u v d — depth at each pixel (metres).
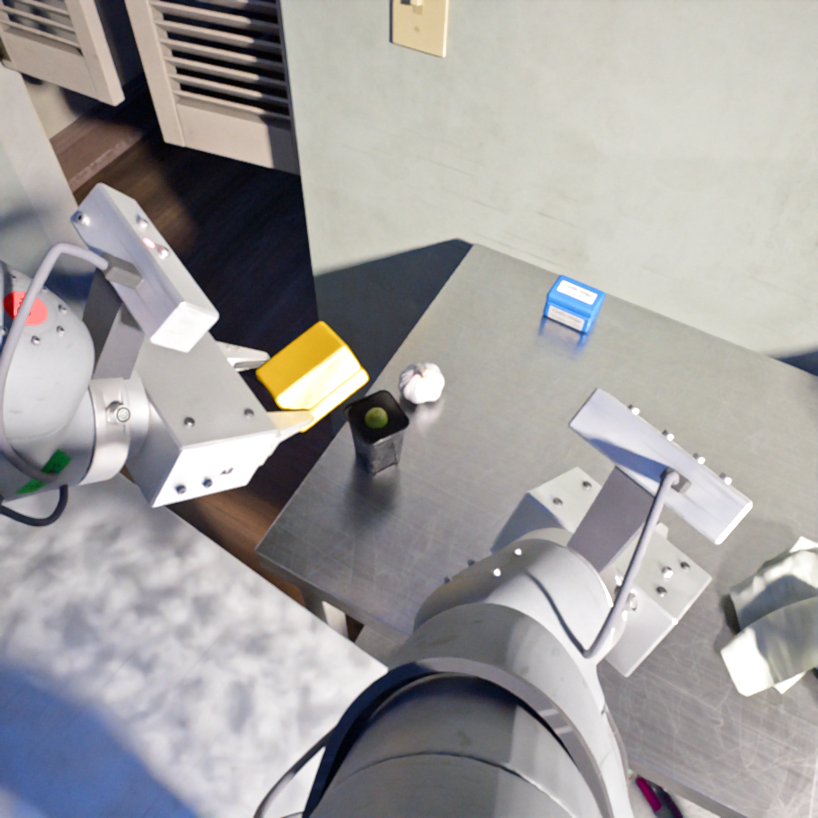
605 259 0.924
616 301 0.921
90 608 0.676
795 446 0.799
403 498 0.753
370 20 0.833
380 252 1.135
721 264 0.843
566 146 0.830
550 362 0.861
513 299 0.919
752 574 0.711
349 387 0.506
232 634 0.665
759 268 0.821
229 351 0.485
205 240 2.213
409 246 1.091
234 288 2.098
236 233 2.233
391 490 0.759
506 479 0.769
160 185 2.363
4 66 1.418
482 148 0.891
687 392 0.840
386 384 0.838
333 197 1.094
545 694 0.199
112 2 2.202
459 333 0.885
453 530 0.734
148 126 2.529
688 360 0.867
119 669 0.644
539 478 0.770
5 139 1.493
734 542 0.730
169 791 0.588
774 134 0.700
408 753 0.166
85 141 2.322
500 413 0.818
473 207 0.971
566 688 0.224
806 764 0.609
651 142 0.774
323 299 1.310
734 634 0.675
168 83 1.144
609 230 0.888
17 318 0.276
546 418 0.815
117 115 2.396
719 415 0.821
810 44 0.625
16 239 1.628
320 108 0.973
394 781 0.153
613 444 0.344
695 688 0.646
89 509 0.736
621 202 0.849
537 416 0.816
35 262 1.706
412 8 0.789
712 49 0.671
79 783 0.589
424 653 0.235
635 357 0.868
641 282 0.923
